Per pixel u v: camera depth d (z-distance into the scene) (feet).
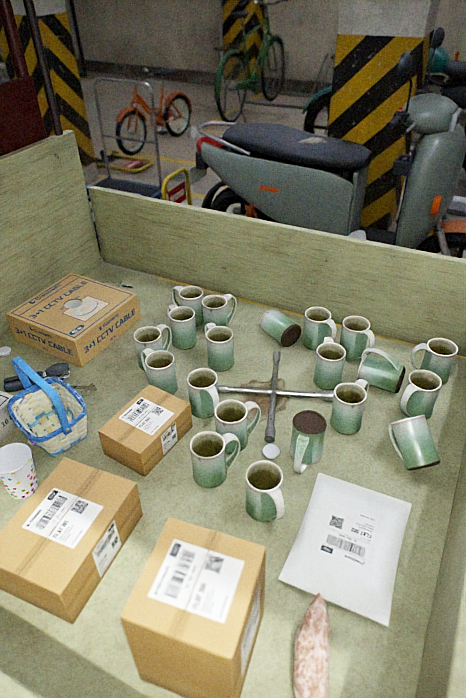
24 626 3.316
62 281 5.944
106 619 3.334
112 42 24.588
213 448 4.143
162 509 3.951
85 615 3.357
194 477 4.097
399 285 5.128
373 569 3.448
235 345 5.510
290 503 3.970
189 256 6.178
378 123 9.624
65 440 4.276
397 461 4.267
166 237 6.175
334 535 3.641
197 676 2.709
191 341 5.421
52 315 5.411
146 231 6.268
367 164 8.598
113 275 6.703
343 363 4.785
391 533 3.659
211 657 2.486
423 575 3.519
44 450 4.432
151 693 3.012
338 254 5.241
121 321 5.611
